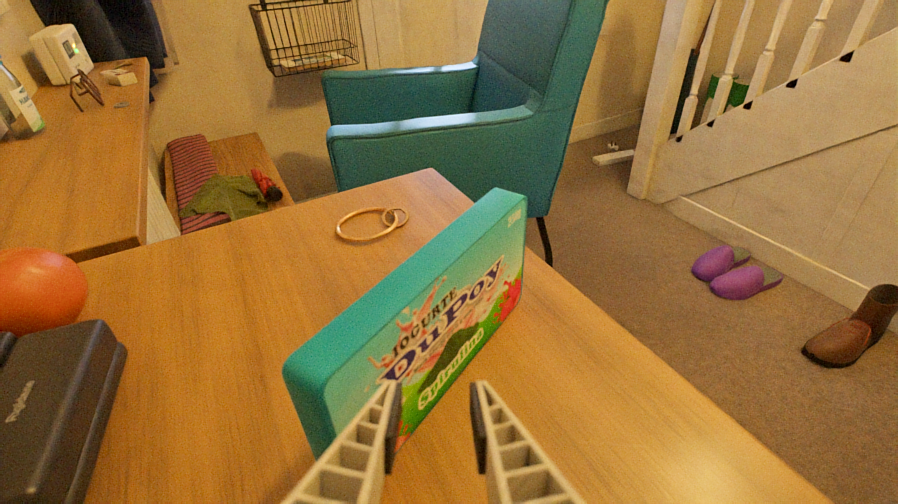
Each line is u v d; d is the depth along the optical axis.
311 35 1.743
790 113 1.483
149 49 0.991
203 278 0.320
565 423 0.217
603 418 0.219
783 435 1.158
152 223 0.834
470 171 1.192
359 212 0.380
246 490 0.198
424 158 1.134
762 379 1.296
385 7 1.823
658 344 1.414
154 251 0.350
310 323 0.279
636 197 2.135
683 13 1.664
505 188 1.255
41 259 0.265
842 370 1.311
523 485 0.093
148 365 0.258
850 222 1.431
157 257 0.343
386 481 0.198
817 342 1.326
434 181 0.425
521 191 1.277
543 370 0.243
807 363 1.335
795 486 0.190
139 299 0.304
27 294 0.252
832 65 1.348
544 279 0.304
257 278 0.317
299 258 0.335
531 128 1.179
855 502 1.025
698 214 1.895
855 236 1.436
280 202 1.324
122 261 0.341
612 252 1.805
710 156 1.774
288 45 1.723
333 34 1.778
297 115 1.866
